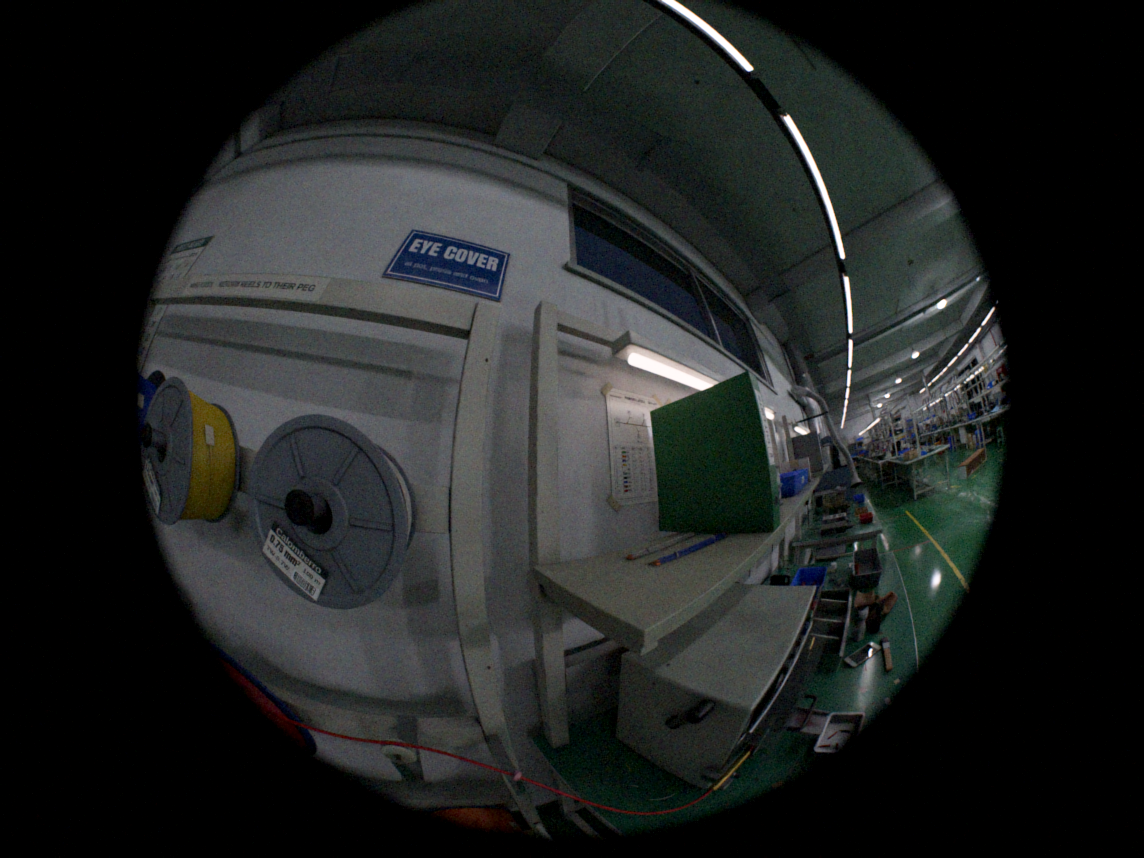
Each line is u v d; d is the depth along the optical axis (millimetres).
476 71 299
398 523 142
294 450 108
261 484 80
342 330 330
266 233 191
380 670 165
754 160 861
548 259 680
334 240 334
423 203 503
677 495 512
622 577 257
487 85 392
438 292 464
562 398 548
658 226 1474
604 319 714
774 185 992
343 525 117
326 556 100
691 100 574
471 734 113
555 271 676
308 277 209
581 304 683
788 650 144
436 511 251
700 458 479
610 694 334
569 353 599
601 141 1000
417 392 390
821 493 1966
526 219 702
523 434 475
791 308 1790
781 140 586
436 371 420
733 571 206
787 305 1764
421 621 258
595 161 1158
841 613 273
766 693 91
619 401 632
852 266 1142
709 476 451
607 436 580
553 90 467
